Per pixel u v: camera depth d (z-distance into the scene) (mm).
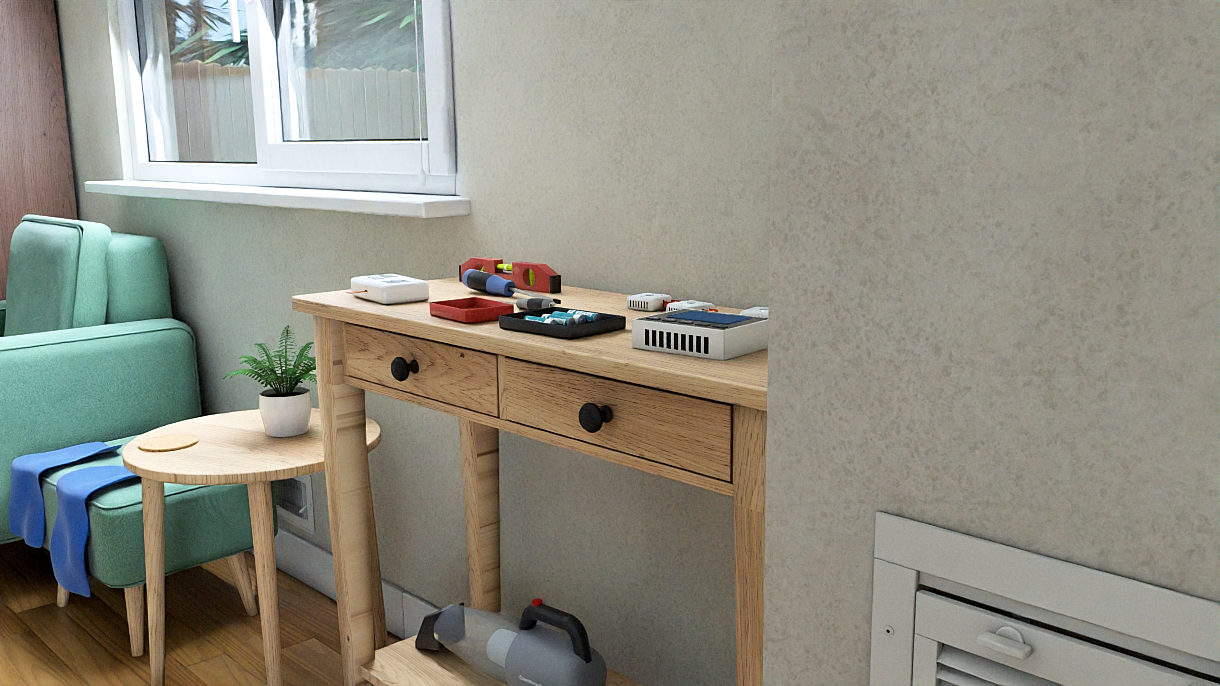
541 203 1789
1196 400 675
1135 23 668
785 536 929
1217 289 657
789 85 859
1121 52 677
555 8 1697
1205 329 665
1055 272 727
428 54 1959
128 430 2636
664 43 1546
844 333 856
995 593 788
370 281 1601
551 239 1784
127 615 2240
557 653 1583
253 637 2321
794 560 926
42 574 2676
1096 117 693
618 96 1626
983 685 808
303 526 2581
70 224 2725
